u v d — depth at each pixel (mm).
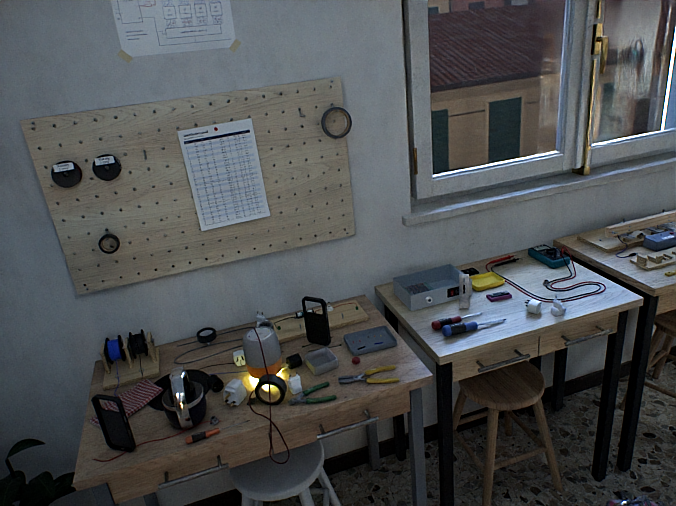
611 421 1830
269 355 1408
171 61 1412
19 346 1552
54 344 1583
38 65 1321
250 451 1343
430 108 1734
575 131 1933
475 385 1825
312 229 1685
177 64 1419
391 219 1791
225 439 1269
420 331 1567
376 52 1575
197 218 1557
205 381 1477
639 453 2043
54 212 1429
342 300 1833
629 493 1884
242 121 1498
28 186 1411
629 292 1650
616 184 2047
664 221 1934
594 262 1841
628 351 2422
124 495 1272
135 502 1873
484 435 2211
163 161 1470
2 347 1538
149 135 1435
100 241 1460
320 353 1521
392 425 2127
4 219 1421
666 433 2121
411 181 1838
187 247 1580
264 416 1304
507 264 1914
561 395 2263
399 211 1790
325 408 1330
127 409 1378
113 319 1612
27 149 1379
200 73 1444
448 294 1699
